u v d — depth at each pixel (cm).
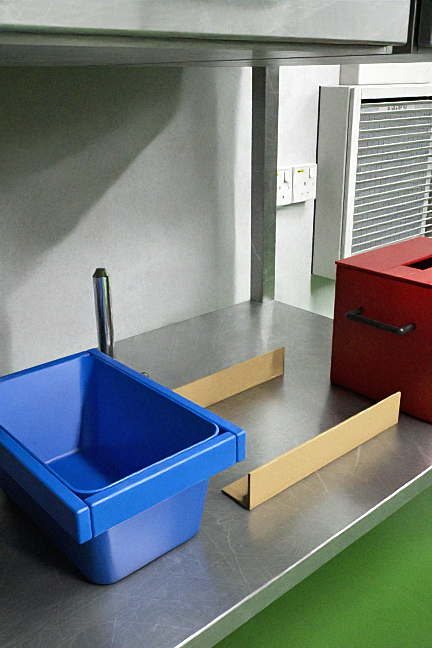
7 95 105.3
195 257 141.9
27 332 119.1
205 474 63.7
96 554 60.9
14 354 118.5
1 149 107.0
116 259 128.0
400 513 108.2
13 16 33.0
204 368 111.1
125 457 81.6
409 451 85.9
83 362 84.4
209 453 63.3
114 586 63.7
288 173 149.4
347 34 50.1
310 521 72.6
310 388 103.6
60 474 81.1
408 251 103.3
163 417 74.2
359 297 96.5
